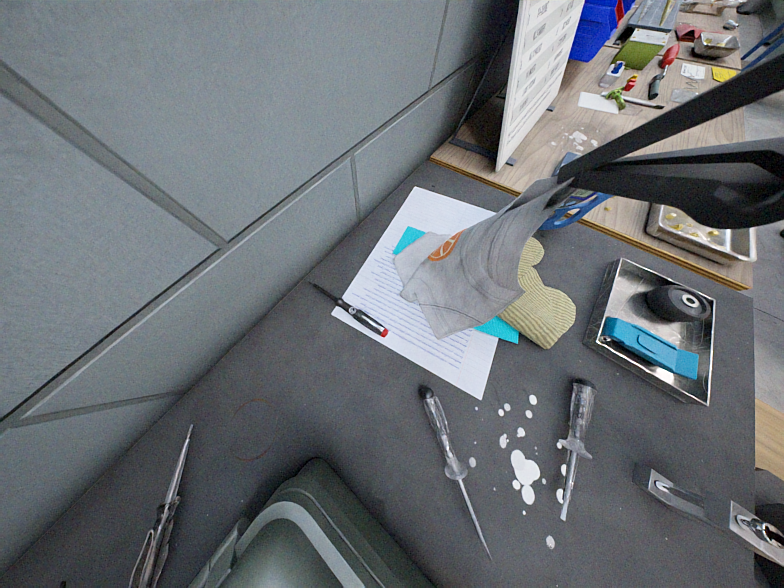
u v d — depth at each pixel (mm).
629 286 252
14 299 92
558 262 275
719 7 711
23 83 66
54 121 75
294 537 105
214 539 169
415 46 202
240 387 223
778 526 215
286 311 262
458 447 190
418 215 325
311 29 123
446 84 297
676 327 227
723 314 233
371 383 219
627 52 517
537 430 193
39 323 103
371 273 281
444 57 252
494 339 233
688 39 601
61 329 112
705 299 230
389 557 139
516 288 163
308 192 205
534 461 183
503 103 474
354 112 190
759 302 1091
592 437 188
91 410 154
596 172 89
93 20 69
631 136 72
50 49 66
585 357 220
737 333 222
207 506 179
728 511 126
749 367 207
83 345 125
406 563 146
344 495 161
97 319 123
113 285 120
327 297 268
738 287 253
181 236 135
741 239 261
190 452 198
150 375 181
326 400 214
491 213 320
